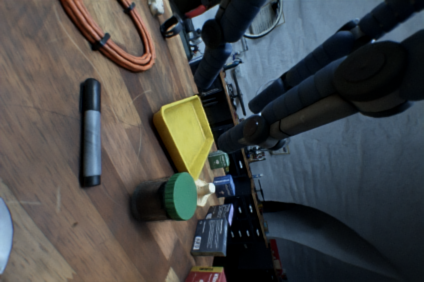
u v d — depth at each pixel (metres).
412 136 1.313
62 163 0.132
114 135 0.193
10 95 0.108
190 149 0.404
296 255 3.360
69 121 0.145
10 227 0.069
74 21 0.168
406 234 1.605
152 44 0.320
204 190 0.333
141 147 0.235
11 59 0.112
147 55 0.288
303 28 1.740
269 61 2.148
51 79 0.137
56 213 0.119
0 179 0.094
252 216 2.187
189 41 2.151
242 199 2.121
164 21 0.451
